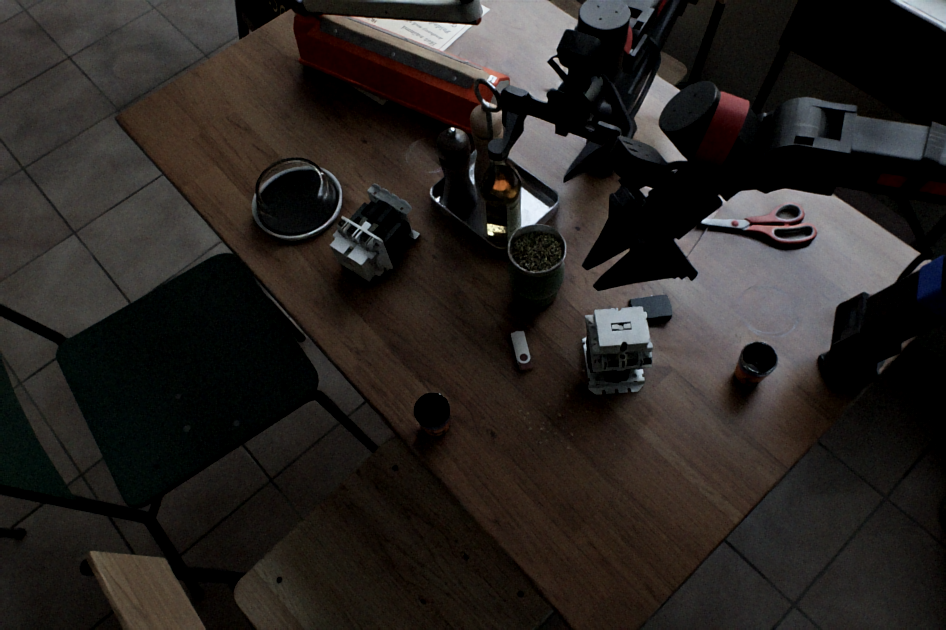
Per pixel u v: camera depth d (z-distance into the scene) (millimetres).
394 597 1189
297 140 1259
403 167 1219
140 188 2200
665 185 733
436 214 1171
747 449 968
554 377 1031
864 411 1757
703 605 1580
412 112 1274
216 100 1313
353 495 1270
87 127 2326
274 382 1377
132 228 2132
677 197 742
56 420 1866
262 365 1395
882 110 1486
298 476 1763
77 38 2519
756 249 1108
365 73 1257
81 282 2056
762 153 711
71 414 1872
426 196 1189
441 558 1213
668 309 1054
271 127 1276
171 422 1352
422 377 1042
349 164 1228
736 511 932
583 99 872
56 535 1731
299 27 1258
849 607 1562
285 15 1406
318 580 1208
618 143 717
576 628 881
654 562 910
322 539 1238
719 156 698
